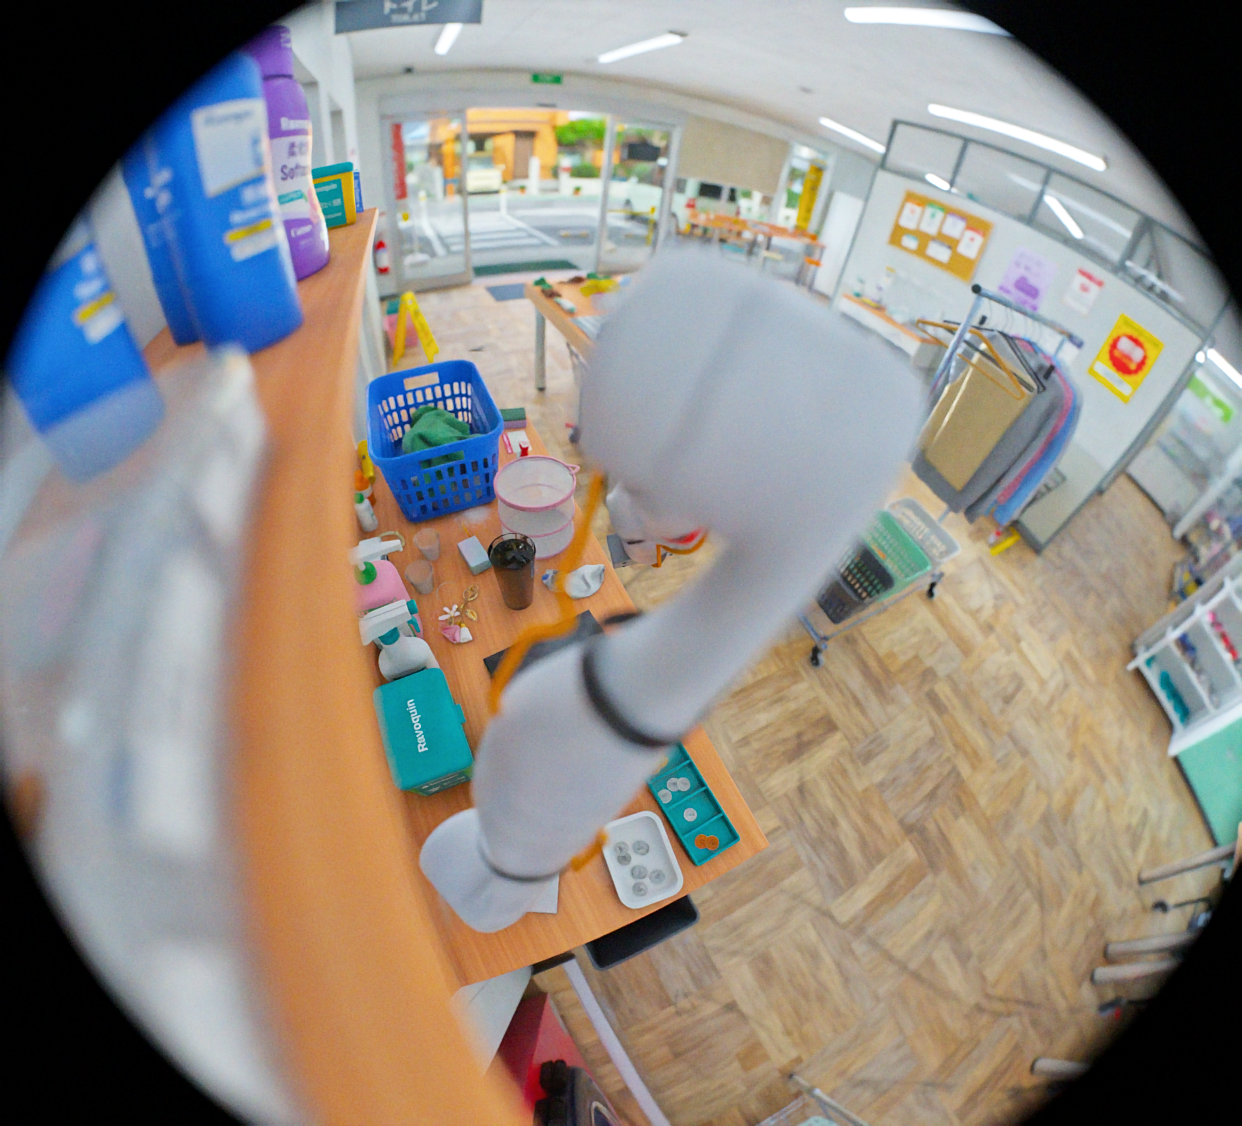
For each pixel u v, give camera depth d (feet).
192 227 0.374
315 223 0.872
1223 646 4.363
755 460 0.366
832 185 16.327
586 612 2.846
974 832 4.615
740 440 0.360
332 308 0.758
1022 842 4.481
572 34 5.392
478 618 2.755
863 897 4.124
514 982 2.573
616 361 0.352
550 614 2.843
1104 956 3.089
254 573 0.334
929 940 3.734
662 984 3.473
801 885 4.219
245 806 0.219
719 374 0.339
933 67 3.241
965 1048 2.728
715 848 2.056
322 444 0.455
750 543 0.449
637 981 3.476
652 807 2.181
